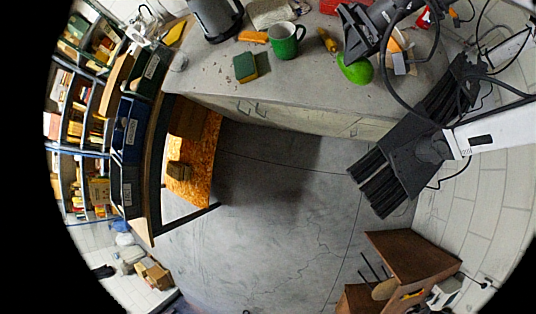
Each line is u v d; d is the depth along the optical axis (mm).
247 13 492
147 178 413
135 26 404
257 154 1252
